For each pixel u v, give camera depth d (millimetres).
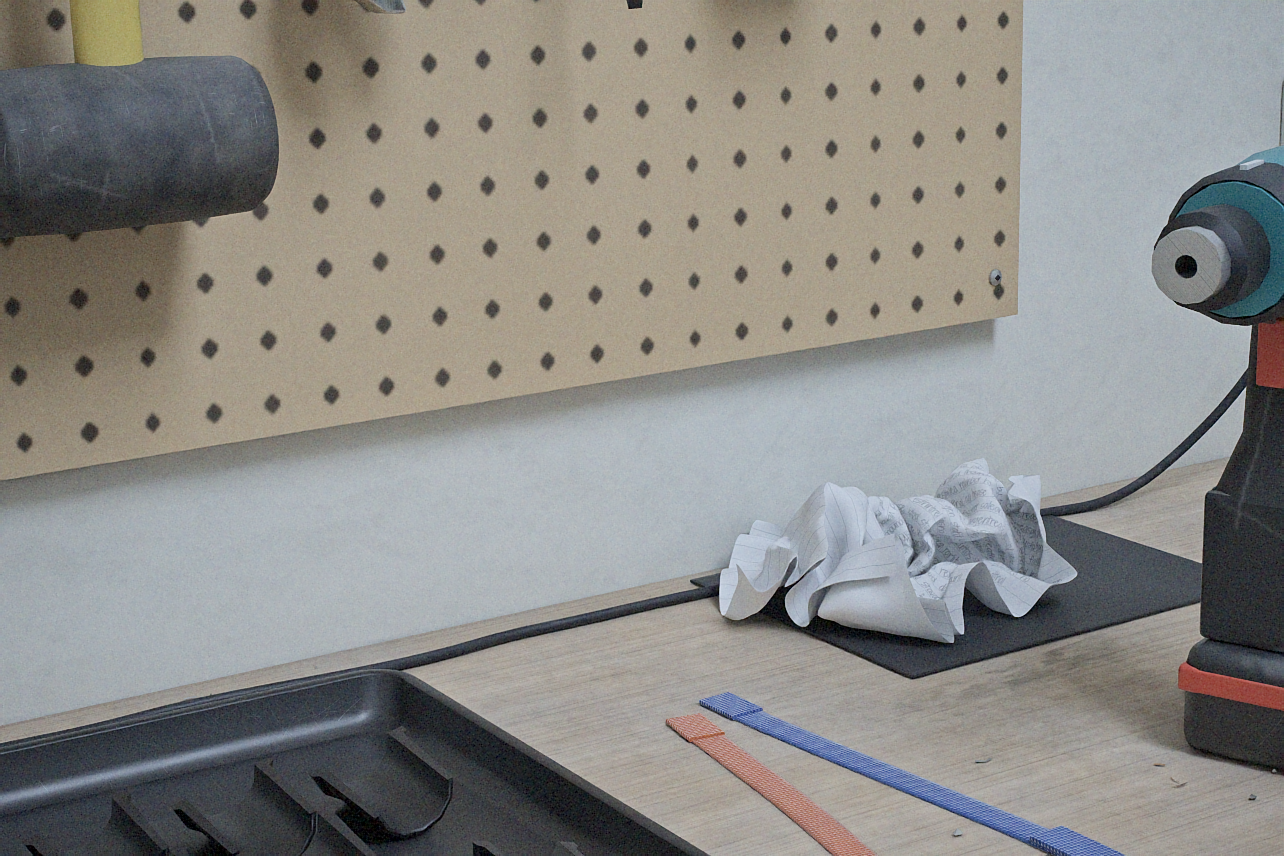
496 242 950
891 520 1001
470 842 766
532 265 961
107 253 860
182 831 778
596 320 983
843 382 1084
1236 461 813
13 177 760
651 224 989
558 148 957
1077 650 944
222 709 842
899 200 1060
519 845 763
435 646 966
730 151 1004
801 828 779
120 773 820
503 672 934
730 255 1015
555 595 1019
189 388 889
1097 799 797
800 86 1018
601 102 964
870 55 1035
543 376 974
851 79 1032
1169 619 979
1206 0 1164
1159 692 896
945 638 943
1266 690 808
